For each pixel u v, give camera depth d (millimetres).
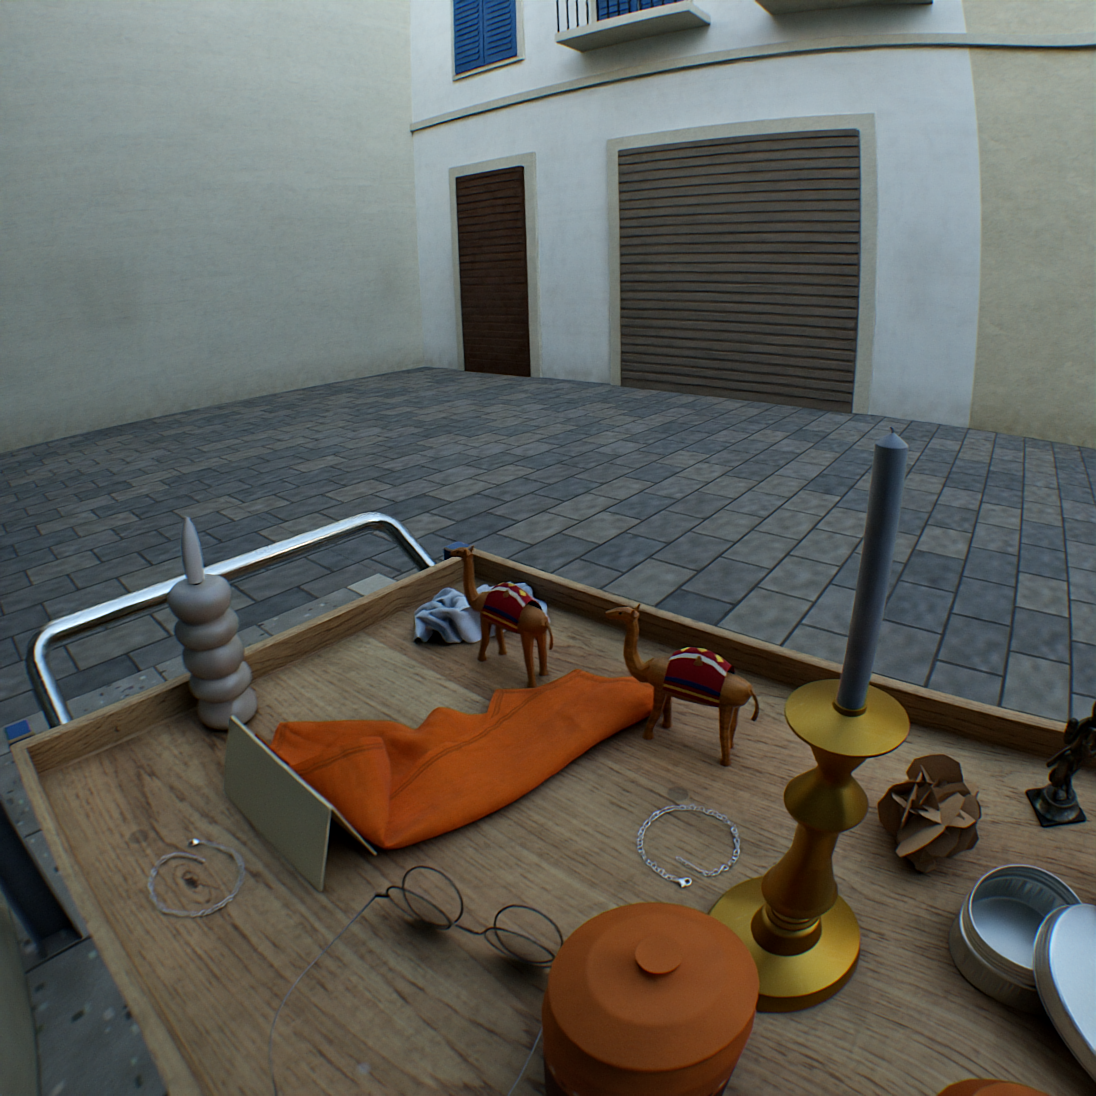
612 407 5787
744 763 423
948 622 2057
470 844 365
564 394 6471
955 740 412
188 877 322
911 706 438
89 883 299
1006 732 389
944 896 283
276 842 353
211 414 6175
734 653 533
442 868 346
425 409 5956
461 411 5811
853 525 2960
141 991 217
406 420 5521
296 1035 231
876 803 368
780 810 376
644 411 5586
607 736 449
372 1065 219
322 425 5453
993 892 270
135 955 259
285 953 280
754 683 513
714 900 314
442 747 432
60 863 283
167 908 296
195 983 250
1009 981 208
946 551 2608
